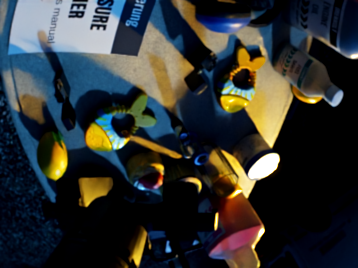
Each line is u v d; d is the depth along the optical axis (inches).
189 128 17.83
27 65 9.20
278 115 21.12
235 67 14.83
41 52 9.21
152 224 7.10
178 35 12.18
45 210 7.00
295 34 14.89
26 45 8.20
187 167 19.91
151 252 23.75
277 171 98.65
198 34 12.58
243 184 27.95
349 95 65.71
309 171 117.95
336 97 11.89
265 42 14.63
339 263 103.94
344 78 65.99
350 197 146.58
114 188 17.19
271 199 121.53
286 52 14.60
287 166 97.99
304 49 16.36
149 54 12.38
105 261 4.06
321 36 10.84
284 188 118.68
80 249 4.00
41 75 10.12
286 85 18.61
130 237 5.45
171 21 11.37
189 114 16.84
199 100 16.28
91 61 11.14
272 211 138.34
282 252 91.64
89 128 13.06
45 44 8.85
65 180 7.53
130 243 5.27
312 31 11.35
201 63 12.47
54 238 70.58
